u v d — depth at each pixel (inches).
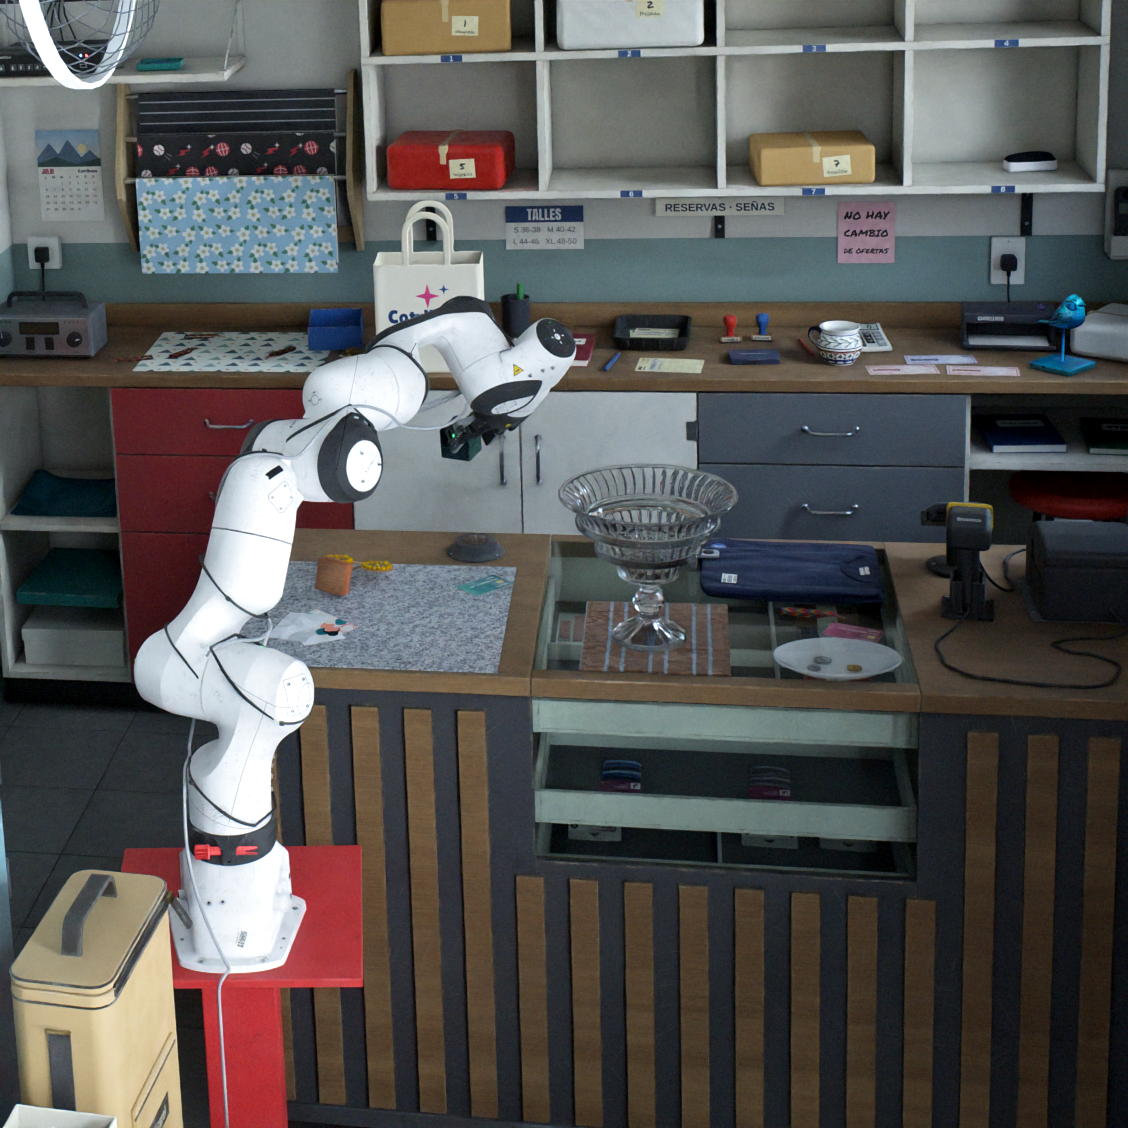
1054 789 126.83
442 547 154.41
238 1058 114.67
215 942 108.72
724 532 194.51
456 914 137.82
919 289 202.98
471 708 134.33
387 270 197.29
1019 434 193.12
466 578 148.33
